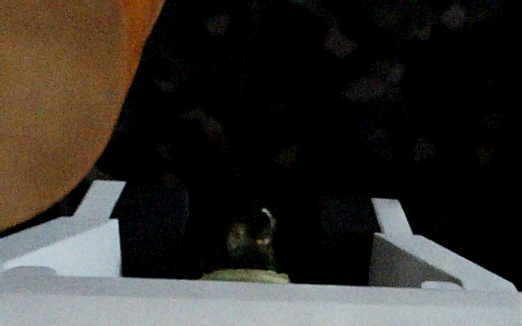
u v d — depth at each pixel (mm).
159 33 100
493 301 72
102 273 95
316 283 109
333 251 104
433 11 106
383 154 120
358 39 106
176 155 113
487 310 70
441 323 66
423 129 119
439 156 123
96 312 59
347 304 67
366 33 106
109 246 94
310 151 117
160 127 109
